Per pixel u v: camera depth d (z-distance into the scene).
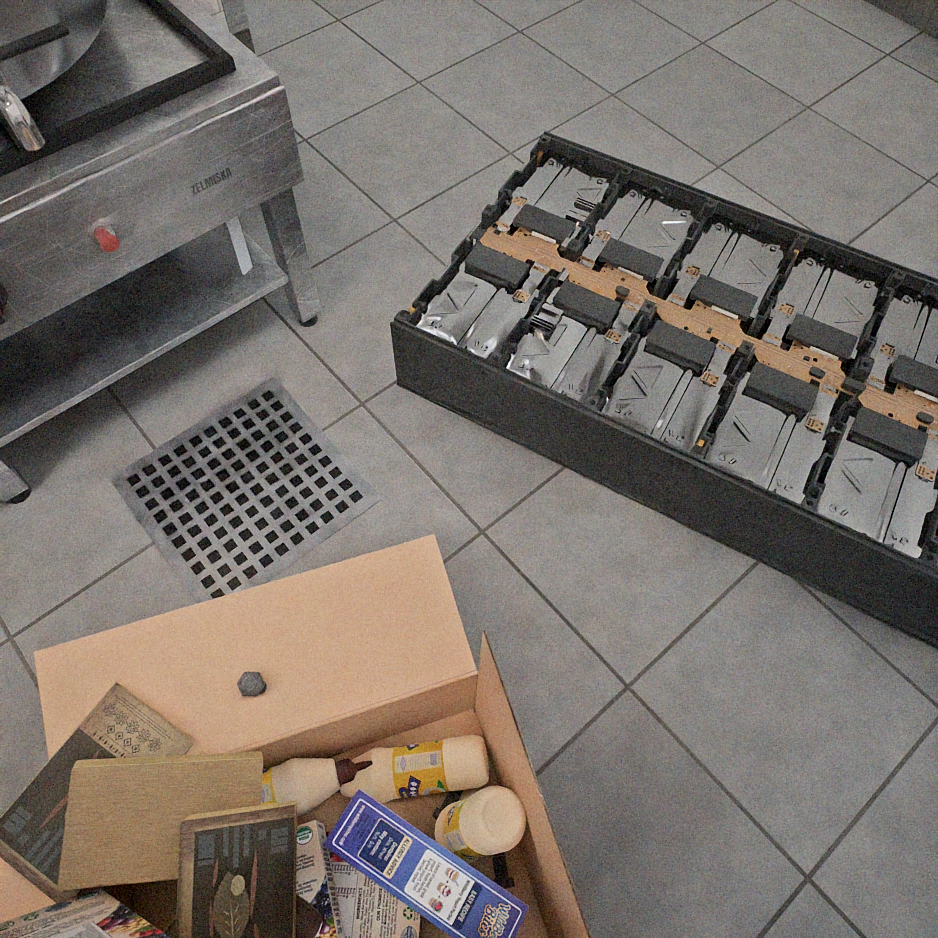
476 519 1.141
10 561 1.093
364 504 1.147
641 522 1.144
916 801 0.960
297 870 0.798
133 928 0.639
